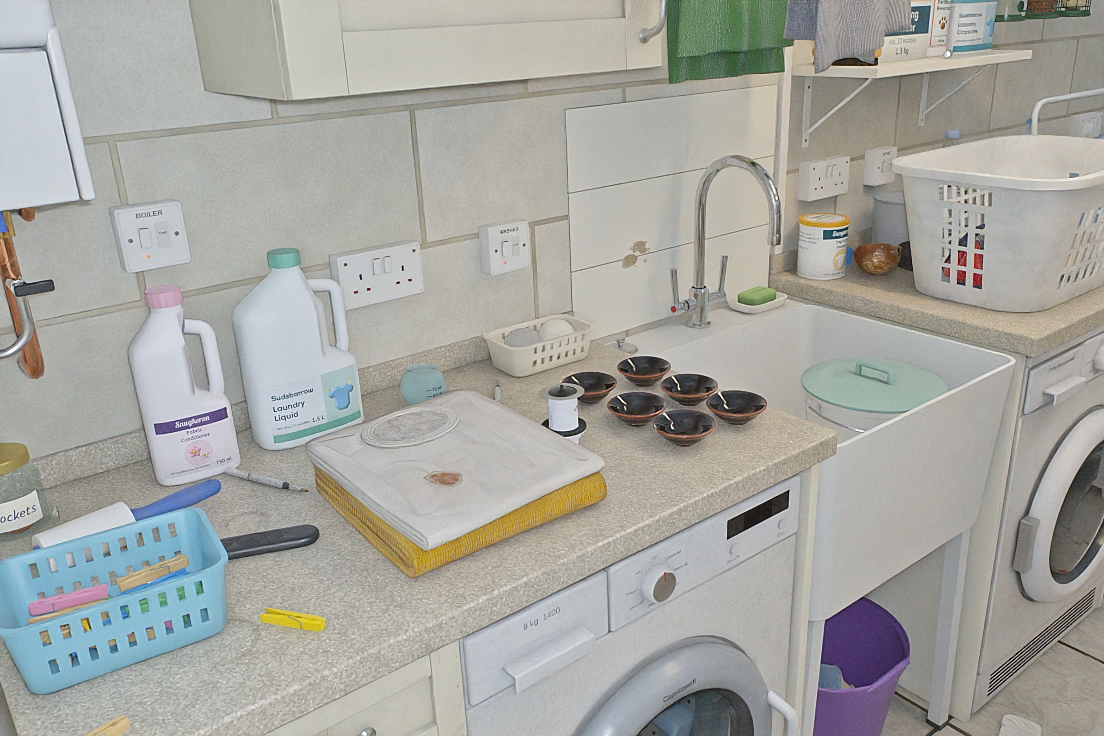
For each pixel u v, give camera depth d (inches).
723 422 54.61
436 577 40.70
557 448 46.26
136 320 51.00
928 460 62.34
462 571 41.06
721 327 75.42
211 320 53.58
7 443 46.02
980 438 66.42
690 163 73.84
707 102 73.21
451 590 39.74
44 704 34.00
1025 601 80.02
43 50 35.94
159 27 47.83
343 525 45.16
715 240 78.09
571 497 44.38
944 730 79.05
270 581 40.89
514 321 67.39
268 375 51.47
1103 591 93.20
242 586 40.61
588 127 66.53
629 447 51.98
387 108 56.83
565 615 44.71
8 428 48.47
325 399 53.76
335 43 41.73
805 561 56.31
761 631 56.39
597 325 72.28
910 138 92.22
